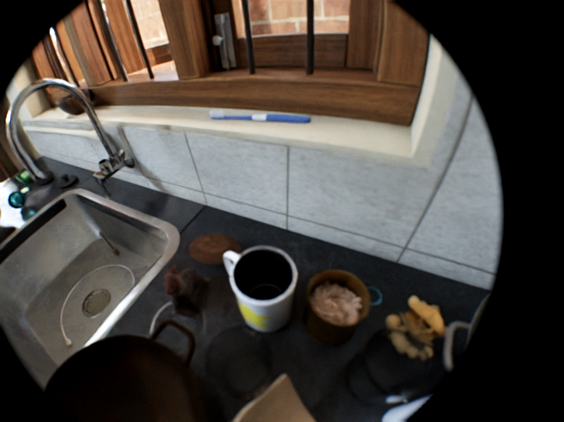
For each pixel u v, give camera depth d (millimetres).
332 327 258
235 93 423
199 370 297
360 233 370
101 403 264
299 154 331
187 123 430
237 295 276
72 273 696
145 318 362
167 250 459
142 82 517
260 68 433
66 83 403
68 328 559
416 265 351
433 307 273
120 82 573
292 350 301
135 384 280
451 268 318
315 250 412
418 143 247
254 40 403
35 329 562
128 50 602
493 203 225
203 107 484
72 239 726
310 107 373
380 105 316
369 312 320
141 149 525
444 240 296
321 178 339
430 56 231
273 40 387
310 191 365
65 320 577
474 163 216
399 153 270
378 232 350
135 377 283
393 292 334
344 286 308
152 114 504
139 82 522
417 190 274
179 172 511
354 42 329
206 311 358
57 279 685
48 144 836
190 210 539
